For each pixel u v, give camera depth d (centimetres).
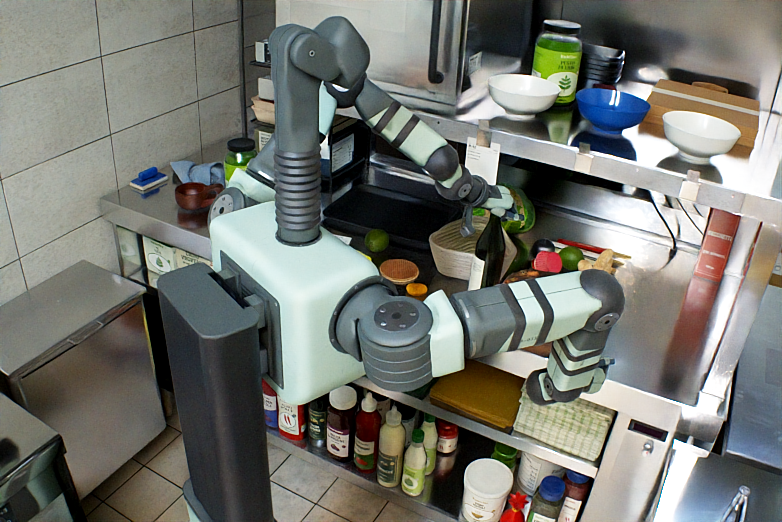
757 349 158.7
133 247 216.3
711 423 130.2
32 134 174.7
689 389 136.2
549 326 89.9
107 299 182.6
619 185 194.1
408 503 192.3
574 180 200.7
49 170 183.4
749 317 124.5
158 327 238.2
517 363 148.7
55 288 185.7
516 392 174.1
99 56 187.7
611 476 151.3
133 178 214.4
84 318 174.2
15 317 172.4
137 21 196.1
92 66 186.4
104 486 215.6
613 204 197.4
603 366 130.2
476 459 206.1
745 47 160.1
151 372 201.4
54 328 169.5
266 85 159.8
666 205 189.3
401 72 146.2
